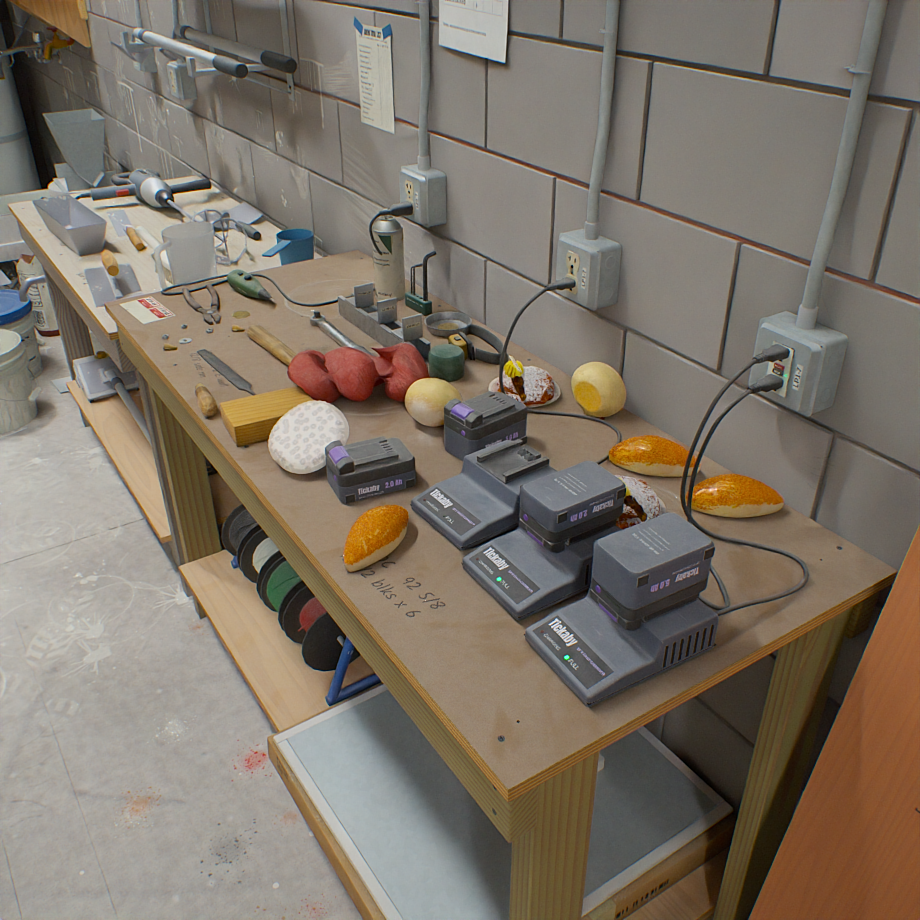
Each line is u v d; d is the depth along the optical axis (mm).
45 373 3641
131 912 1705
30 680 2212
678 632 985
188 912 1704
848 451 1179
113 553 2638
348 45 1980
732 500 1241
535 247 1622
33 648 2306
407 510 1283
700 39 1184
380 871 1484
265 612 2133
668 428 1461
